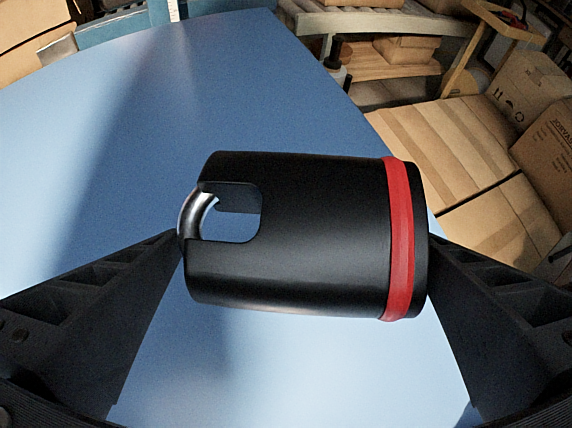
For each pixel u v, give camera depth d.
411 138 0.842
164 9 0.578
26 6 0.450
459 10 1.056
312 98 0.378
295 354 0.225
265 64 0.412
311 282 0.083
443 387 0.212
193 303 0.239
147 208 0.280
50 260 0.240
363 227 0.086
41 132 0.324
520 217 0.736
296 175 0.095
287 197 0.091
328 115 0.363
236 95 0.370
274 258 0.085
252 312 0.240
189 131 0.333
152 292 0.082
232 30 0.465
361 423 0.197
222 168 0.098
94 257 0.249
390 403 0.206
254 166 0.098
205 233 0.272
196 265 0.087
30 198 0.272
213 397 0.202
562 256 1.057
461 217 0.716
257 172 0.097
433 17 1.031
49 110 0.346
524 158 0.811
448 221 0.706
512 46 1.026
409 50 1.275
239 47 0.434
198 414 0.193
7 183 0.279
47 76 0.393
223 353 0.221
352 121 0.362
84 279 0.070
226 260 0.086
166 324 0.228
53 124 0.332
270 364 0.220
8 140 0.315
